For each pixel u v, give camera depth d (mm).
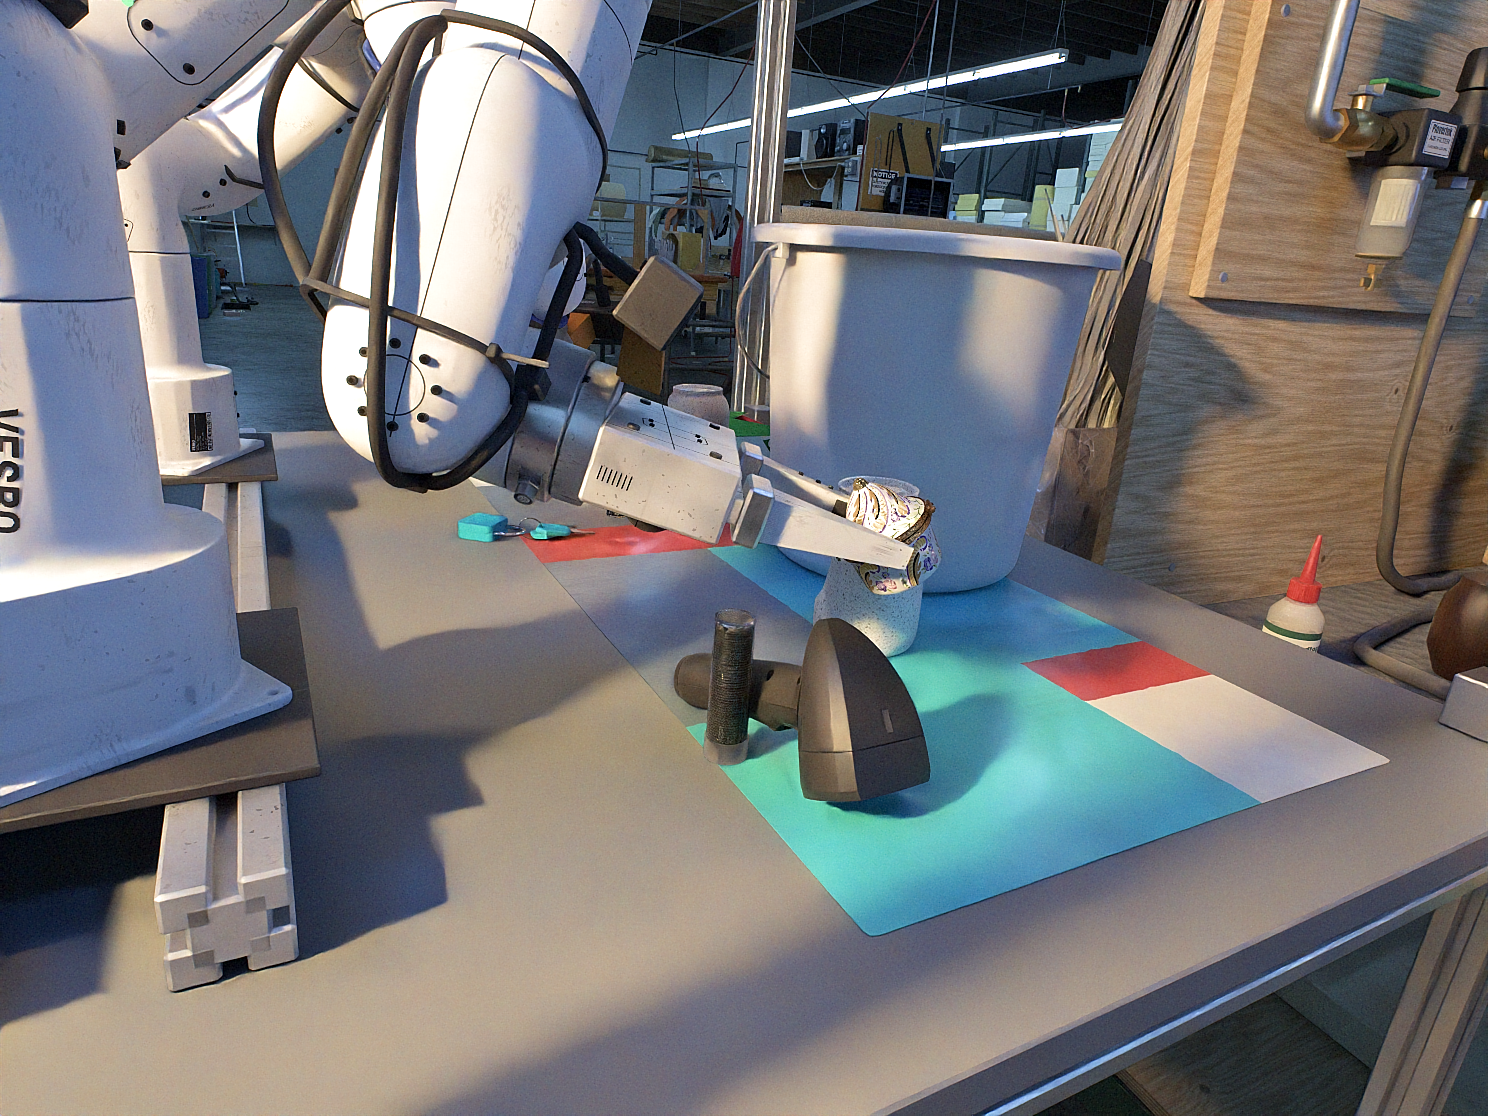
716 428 484
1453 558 1234
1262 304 907
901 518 447
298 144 807
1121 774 492
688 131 15735
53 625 325
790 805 441
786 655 607
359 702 506
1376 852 442
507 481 424
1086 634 684
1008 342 656
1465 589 844
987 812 448
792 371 721
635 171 17023
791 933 358
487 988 321
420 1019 306
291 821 401
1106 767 498
